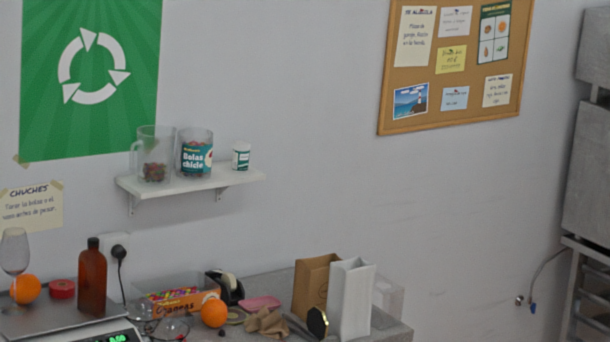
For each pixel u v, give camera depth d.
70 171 3.503
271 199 3.968
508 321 4.867
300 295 3.734
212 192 3.821
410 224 4.377
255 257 4.002
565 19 4.531
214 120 3.743
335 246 4.196
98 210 3.597
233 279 3.785
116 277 3.705
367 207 4.229
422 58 4.155
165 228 3.757
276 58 3.810
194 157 3.589
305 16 3.826
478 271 4.670
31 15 3.287
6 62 3.287
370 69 4.048
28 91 3.349
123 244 3.602
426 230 4.435
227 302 3.766
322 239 4.151
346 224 4.195
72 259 3.595
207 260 3.890
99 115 3.501
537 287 4.910
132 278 3.741
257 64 3.774
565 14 4.523
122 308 3.438
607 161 4.551
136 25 3.484
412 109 4.197
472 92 4.346
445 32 4.181
